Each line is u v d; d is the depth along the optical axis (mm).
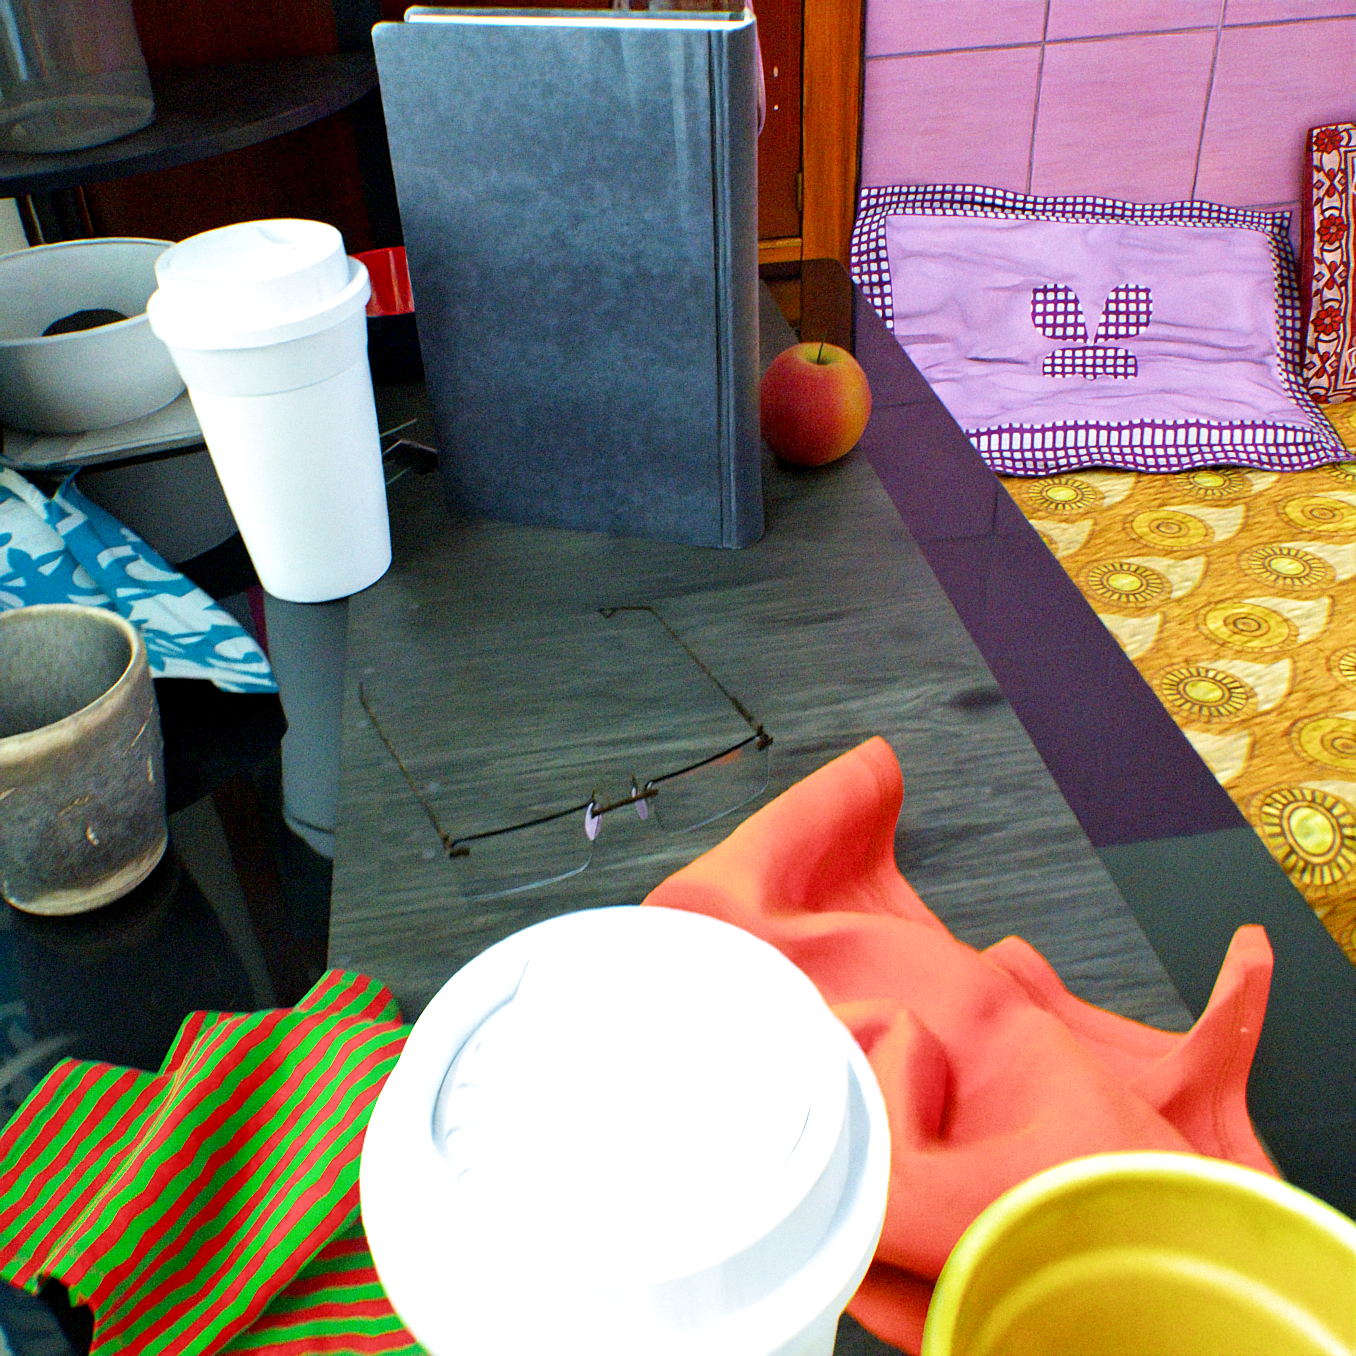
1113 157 1600
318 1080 407
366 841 534
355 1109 393
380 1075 399
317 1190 380
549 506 712
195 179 1450
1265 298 1627
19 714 524
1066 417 1553
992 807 534
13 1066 455
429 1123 245
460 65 597
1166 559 1400
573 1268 216
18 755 449
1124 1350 318
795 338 902
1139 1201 301
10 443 817
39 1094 436
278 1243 375
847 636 630
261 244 611
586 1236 220
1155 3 1511
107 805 480
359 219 1498
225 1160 398
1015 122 1561
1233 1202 295
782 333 910
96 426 820
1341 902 1078
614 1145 234
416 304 670
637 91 580
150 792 500
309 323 587
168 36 1372
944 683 598
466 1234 221
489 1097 254
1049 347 1590
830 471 756
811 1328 227
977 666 607
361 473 648
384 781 563
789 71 1477
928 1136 384
